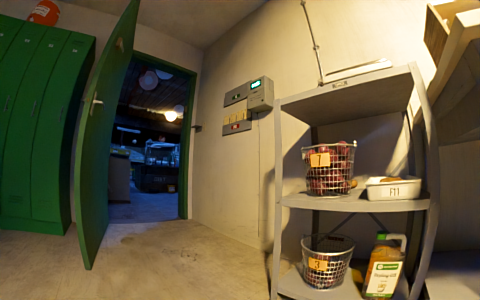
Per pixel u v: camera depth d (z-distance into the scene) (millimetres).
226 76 1895
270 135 1317
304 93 641
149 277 663
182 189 2069
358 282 476
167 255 981
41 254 342
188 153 2151
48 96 693
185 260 955
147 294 512
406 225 546
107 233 1062
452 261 226
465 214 287
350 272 576
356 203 444
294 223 1049
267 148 1320
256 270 888
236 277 804
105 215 1164
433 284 199
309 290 514
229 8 1693
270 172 1266
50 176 684
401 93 486
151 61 1910
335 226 849
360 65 579
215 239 1406
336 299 412
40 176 608
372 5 747
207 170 1894
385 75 412
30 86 537
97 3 1104
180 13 1695
